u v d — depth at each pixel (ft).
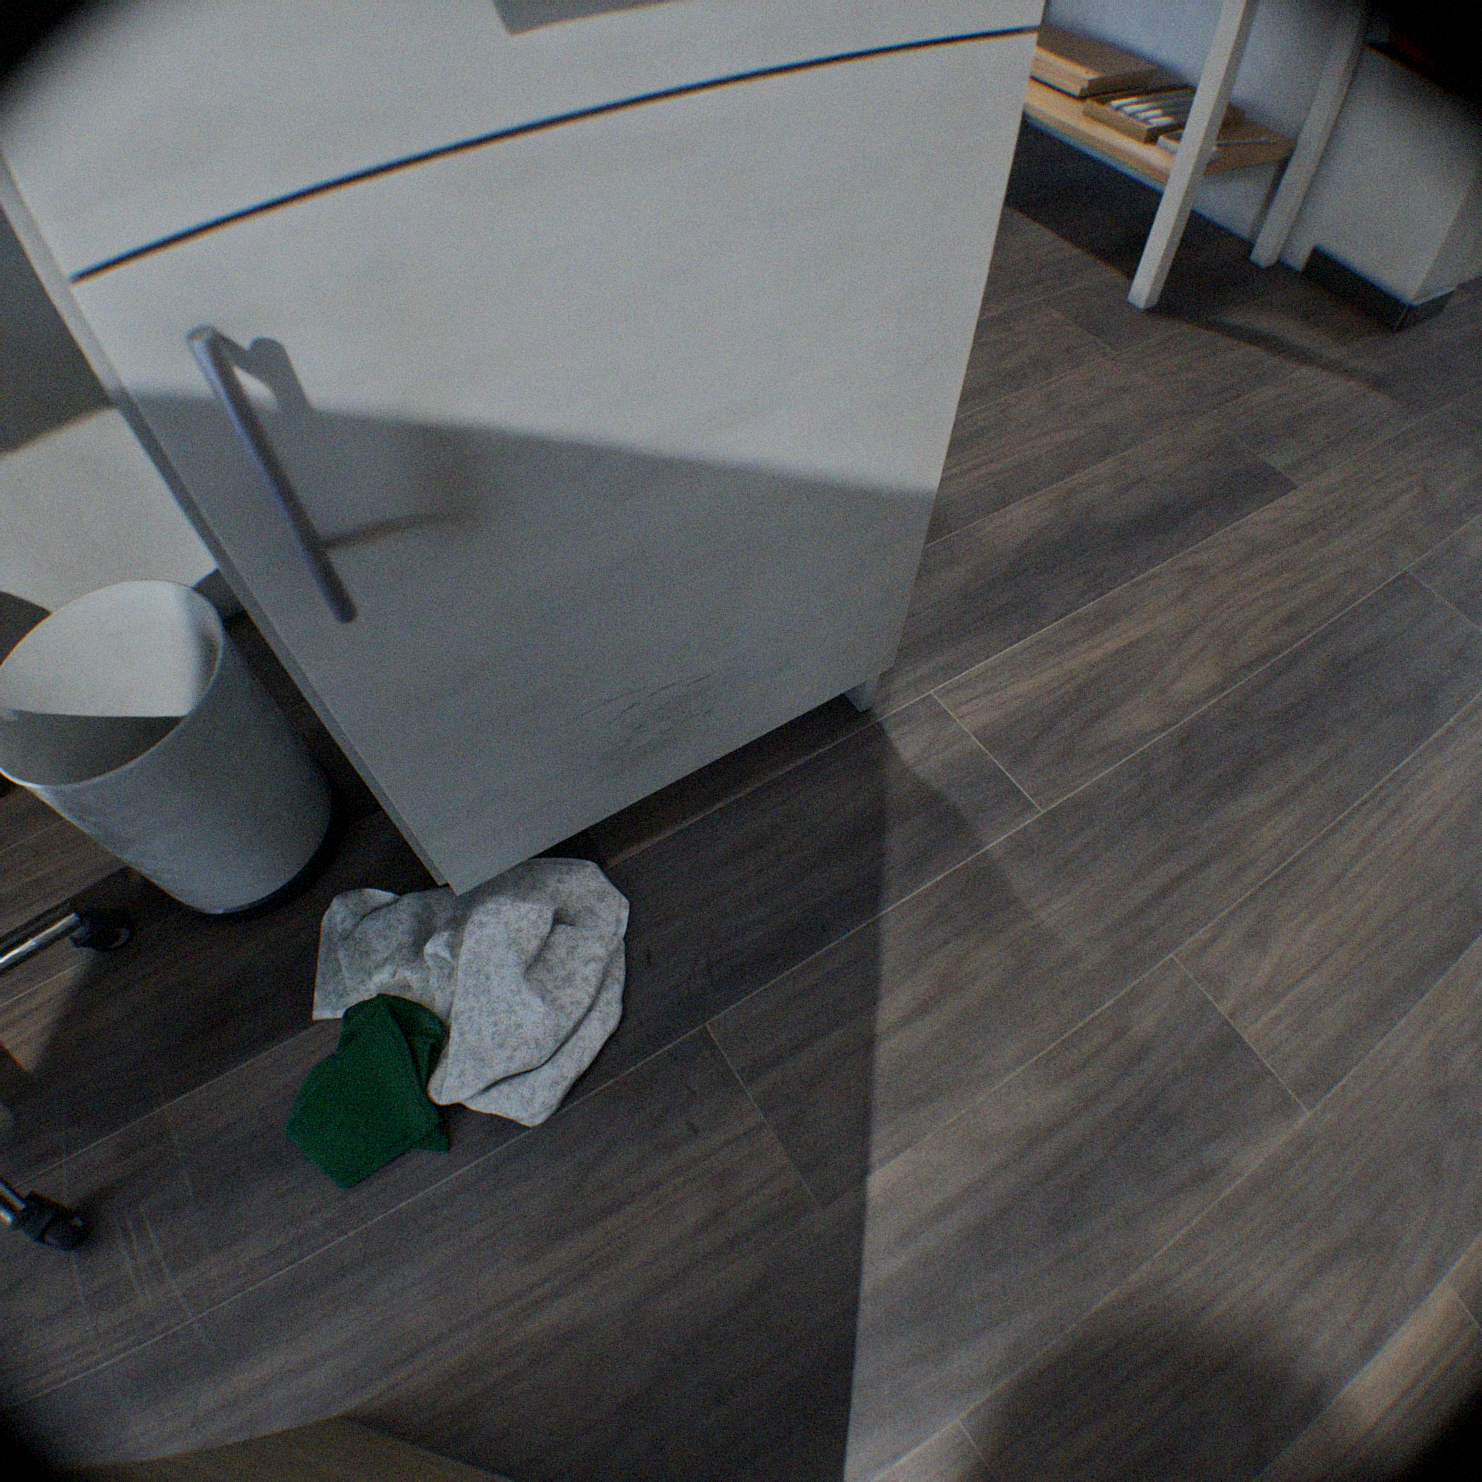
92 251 0.972
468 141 1.164
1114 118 4.700
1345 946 2.860
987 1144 2.551
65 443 2.783
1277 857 3.050
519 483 1.636
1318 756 3.283
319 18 0.920
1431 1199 2.396
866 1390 2.203
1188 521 3.998
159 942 2.901
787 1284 2.354
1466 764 3.256
